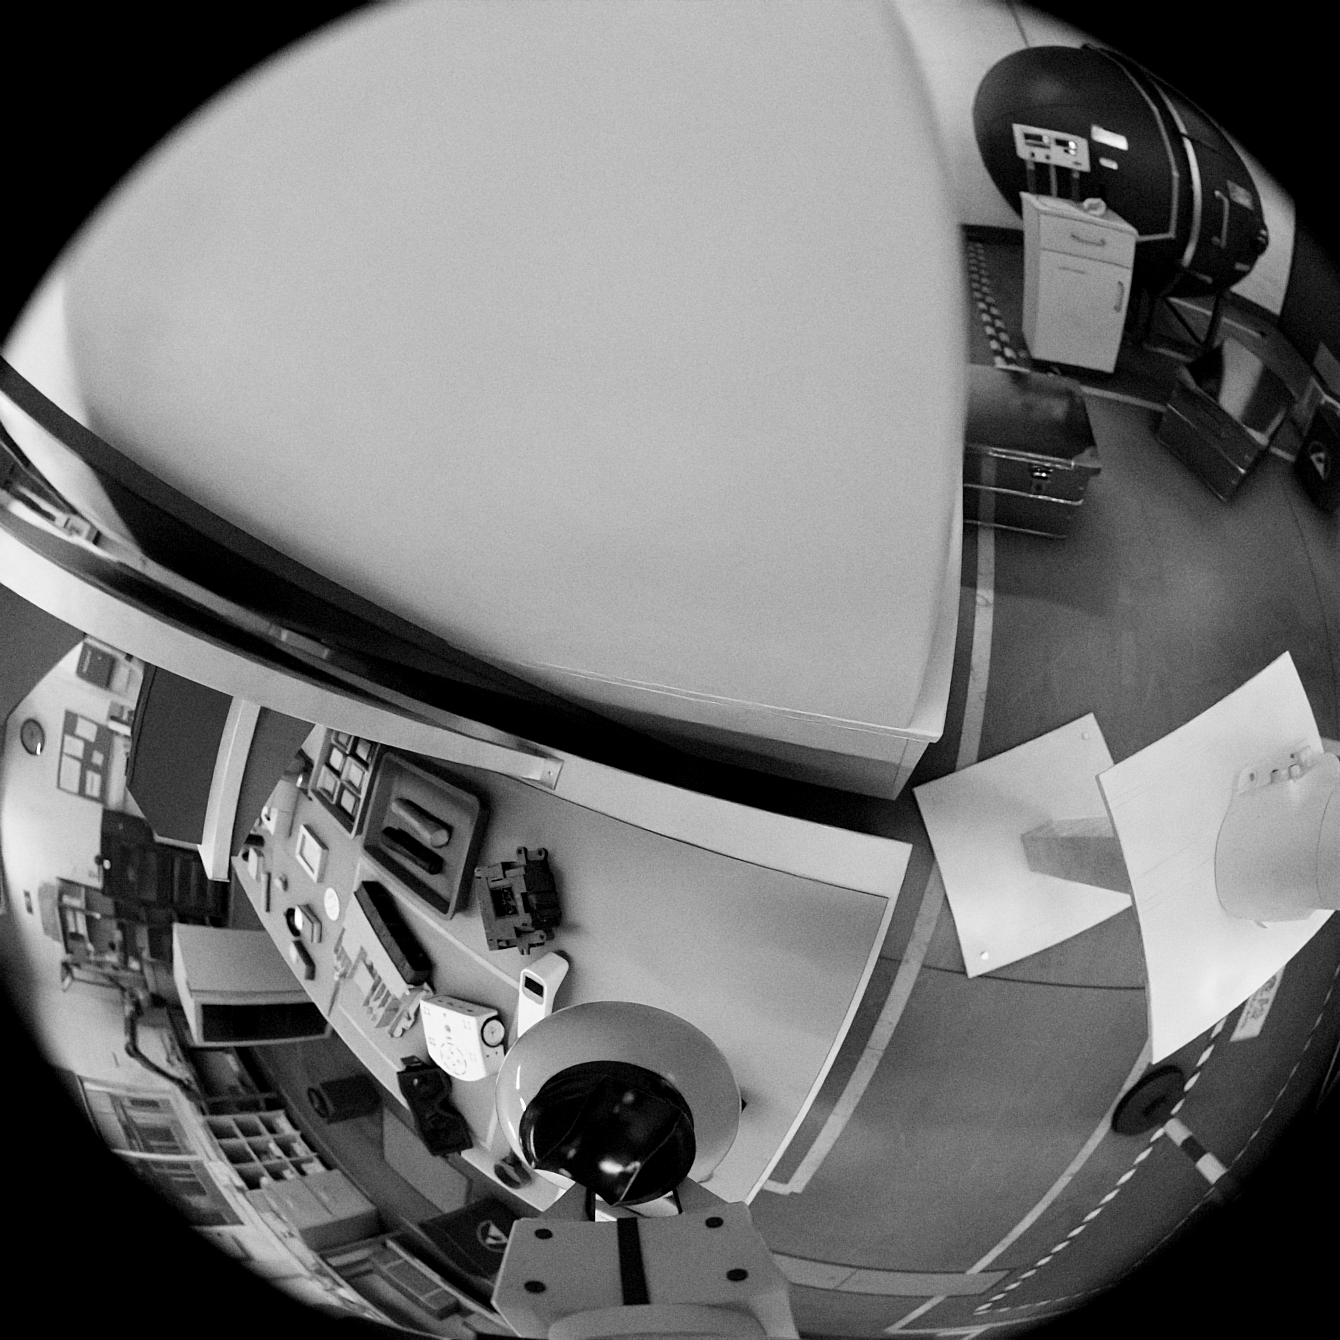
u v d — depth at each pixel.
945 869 0.962
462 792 0.536
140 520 0.312
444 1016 0.415
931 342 0.053
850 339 0.058
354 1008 0.528
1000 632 1.112
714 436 0.092
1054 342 1.153
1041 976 0.766
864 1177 0.661
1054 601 1.073
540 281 0.058
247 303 0.051
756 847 0.429
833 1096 0.823
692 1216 0.077
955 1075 0.737
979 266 1.665
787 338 0.062
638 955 0.424
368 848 0.587
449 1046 0.398
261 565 0.341
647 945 0.425
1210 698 0.784
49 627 0.220
